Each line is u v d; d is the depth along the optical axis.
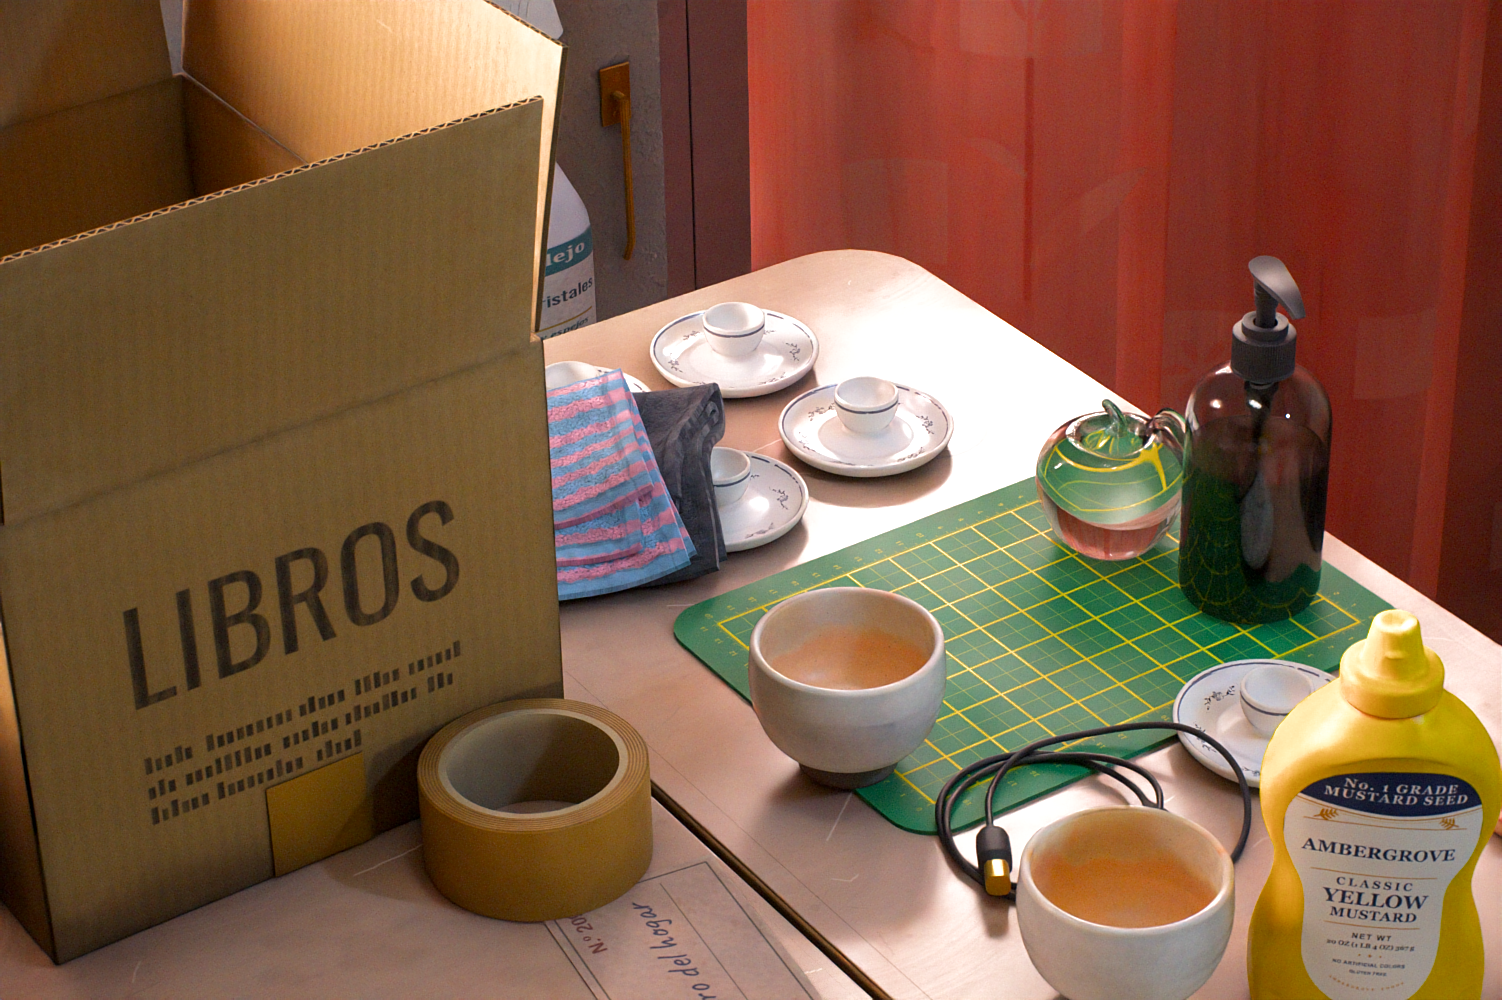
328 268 1.441
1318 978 1.465
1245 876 1.574
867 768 1.605
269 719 1.543
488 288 1.501
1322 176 2.410
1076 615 1.746
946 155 2.231
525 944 1.543
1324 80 2.373
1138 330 2.307
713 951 1.535
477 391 1.530
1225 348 2.510
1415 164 2.390
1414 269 2.434
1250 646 1.720
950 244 2.263
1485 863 1.579
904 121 2.228
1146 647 1.721
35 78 1.732
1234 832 1.601
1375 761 1.404
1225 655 1.714
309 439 1.490
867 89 2.215
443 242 1.469
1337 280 2.443
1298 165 2.416
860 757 1.596
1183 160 2.436
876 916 1.555
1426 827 1.423
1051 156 2.210
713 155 2.380
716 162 2.384
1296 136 2.406
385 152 1.421
